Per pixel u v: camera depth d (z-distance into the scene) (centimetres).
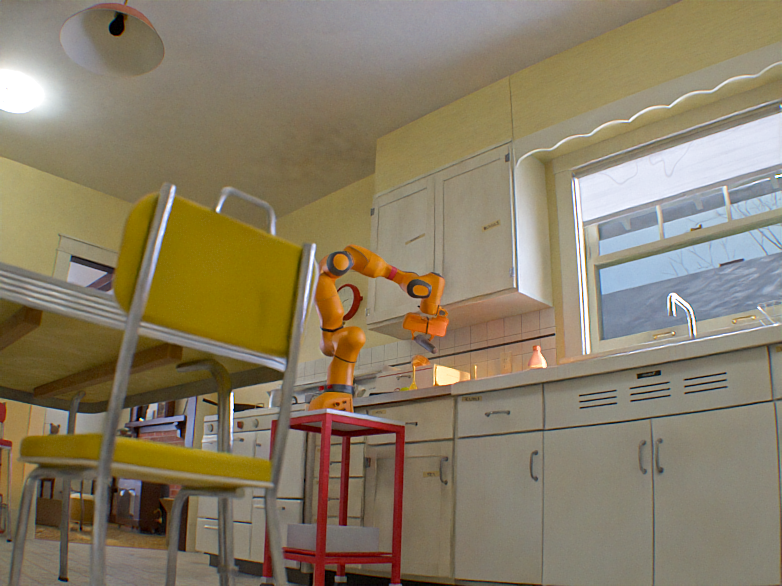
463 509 254.1
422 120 381.7
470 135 350.5
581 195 327.9
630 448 212.1
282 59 333.7
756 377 187.1
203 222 105.9
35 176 440.5
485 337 347.4
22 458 105.8
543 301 317.2
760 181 431.5
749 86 265.3
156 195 99.8
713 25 258.1
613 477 213.6
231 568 145.4
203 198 489.9
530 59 326.6
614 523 208.6
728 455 187.2
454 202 344.4
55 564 273.7
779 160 255.2
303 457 323.1
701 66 259.2
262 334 114.2
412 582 272.4
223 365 175.9
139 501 666.5
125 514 709.5
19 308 132.8
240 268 111.2
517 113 330.2
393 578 254.8
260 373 174.5
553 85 317.3
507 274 307.3
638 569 197.7
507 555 234.4
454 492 261.8
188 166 443.3
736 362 193.1
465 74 342.3
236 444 365.3
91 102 366.0
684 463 197.0
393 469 286.7
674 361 209.1
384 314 359.8
